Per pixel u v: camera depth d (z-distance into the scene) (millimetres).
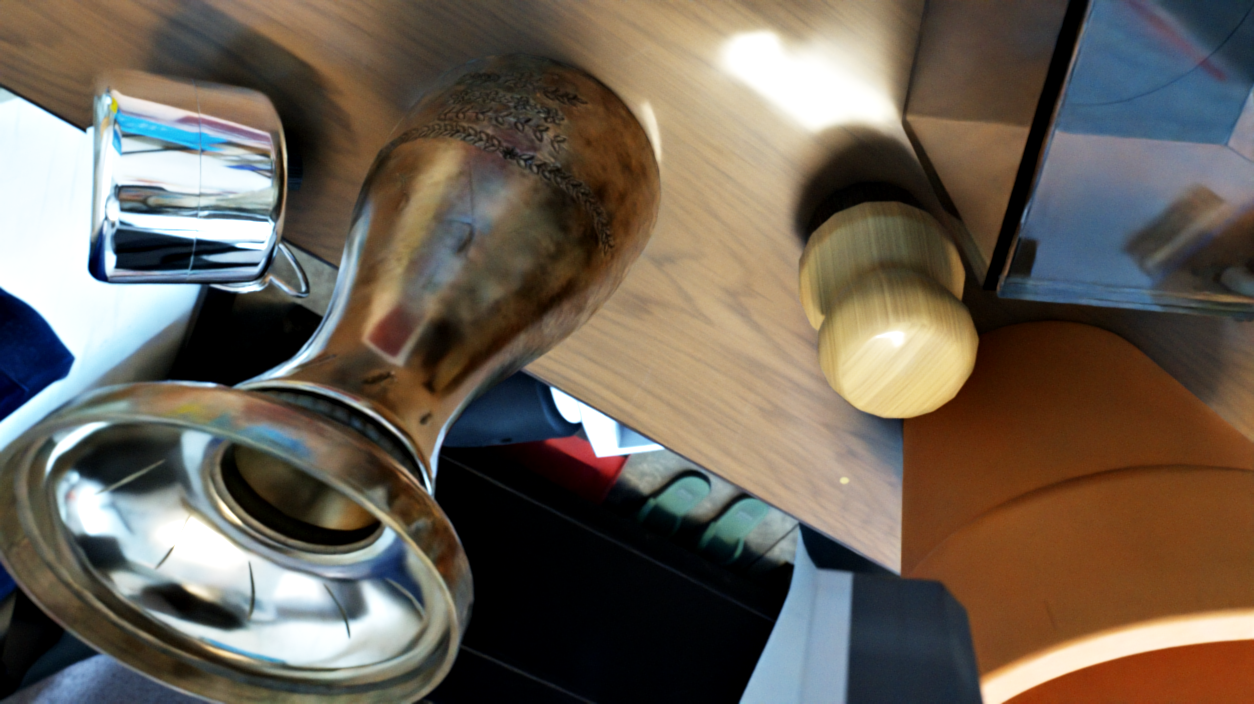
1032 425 154
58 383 808
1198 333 192
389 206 127
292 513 106
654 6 160
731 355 208
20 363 454
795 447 225
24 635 798
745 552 1367
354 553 99
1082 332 185
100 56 177
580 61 168
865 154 174
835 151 174
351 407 90
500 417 750
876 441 221
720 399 217
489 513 1067
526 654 947
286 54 173
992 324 196
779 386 213
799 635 413
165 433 87
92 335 816
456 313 115
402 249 119
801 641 410
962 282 158
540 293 131
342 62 173
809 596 433
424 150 135
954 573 132
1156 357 197
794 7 158
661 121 174
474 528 1035
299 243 200
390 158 138
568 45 166
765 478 232
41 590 86
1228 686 168
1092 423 147
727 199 183
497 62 163
